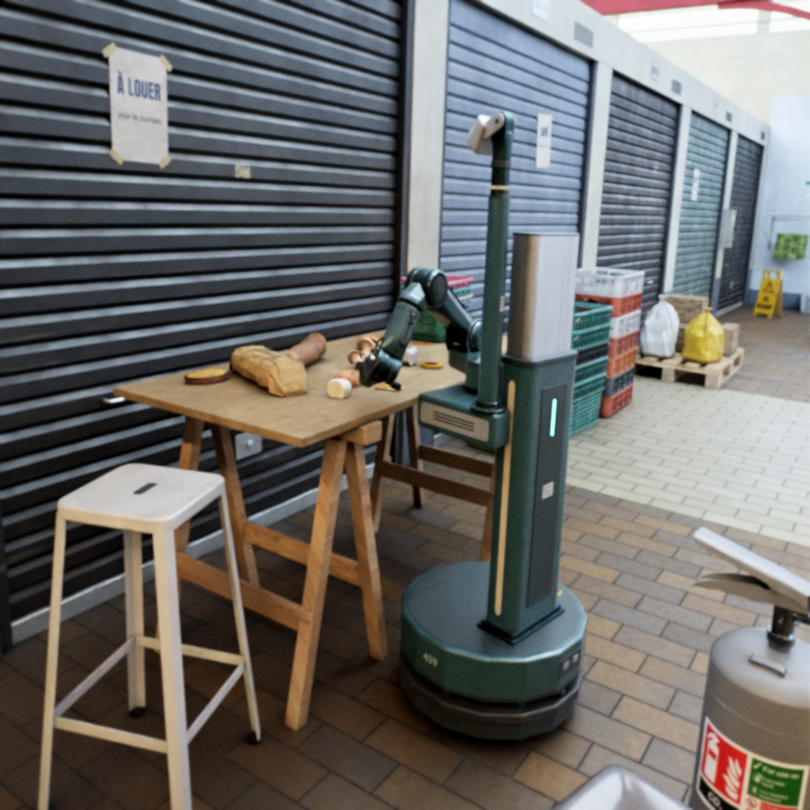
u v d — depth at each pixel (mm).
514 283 1781
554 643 1923
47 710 1613
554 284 1804
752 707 1141
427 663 1935
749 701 1143
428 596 2123
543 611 2011
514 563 1886
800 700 1113
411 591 2146
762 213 11464
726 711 1178
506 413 1805
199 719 1633
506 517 1876
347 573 2237
